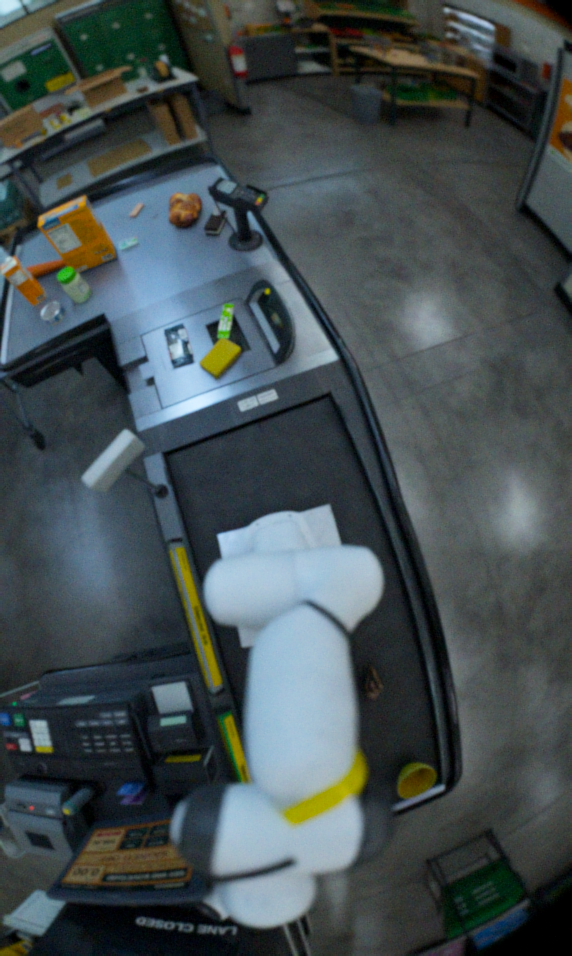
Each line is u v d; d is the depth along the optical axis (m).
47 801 0.592
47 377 1.378
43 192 2.857
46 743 0.716
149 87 1.969
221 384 0.989
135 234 1.298
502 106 1.811
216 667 0.764
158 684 0.797
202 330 1.058
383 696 0.645
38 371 1.311
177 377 1.034
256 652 0.348
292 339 0.884
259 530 0.782
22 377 1.321
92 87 1.904
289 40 2.384
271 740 0.232
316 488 0.841
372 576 0.411
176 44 2.507
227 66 2.243
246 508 0.876
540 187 1.245
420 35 1.872
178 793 0.602
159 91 1.905
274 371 0.956
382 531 0.765
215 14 1.570
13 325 1.338
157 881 0.324
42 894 0.376
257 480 0.888
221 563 0.495
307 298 0.973
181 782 0.612
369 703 0.650
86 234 1.133
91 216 1.063
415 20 1.531
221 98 2.796
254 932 0.286
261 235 1.106
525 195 1.447
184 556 0.862
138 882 0.329
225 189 0.919
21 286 1.218
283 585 0.435
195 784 0.602
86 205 1.019
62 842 0.512
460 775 0.468
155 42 2.443
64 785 0.661
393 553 0.743
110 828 0.535
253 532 0.829
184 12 1.881
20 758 0.711
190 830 0.202
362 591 0.399
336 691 0.258
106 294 1.231
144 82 2.064
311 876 0.169
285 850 0.168
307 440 0.879
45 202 2.760
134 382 1.118
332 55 2.542
